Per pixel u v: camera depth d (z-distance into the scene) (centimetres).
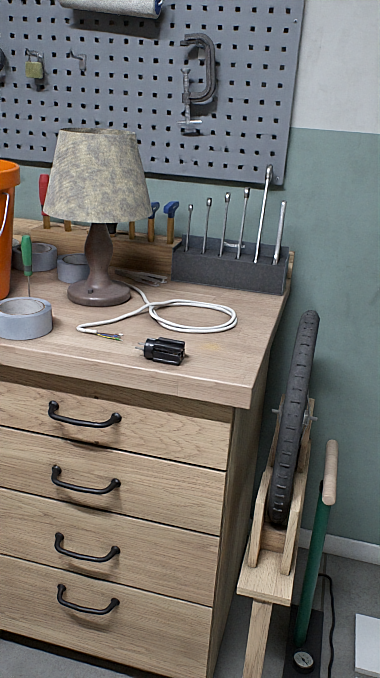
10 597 136.1
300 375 112.1
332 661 148.0
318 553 138.0
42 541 126.3
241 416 114.4
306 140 140.0
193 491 110.8
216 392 97.7
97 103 147.0
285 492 114.3
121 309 124.5
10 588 134.9
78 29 141.3
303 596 144.3
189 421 105.0
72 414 111.1
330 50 131.5
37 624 137.4
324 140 139.0
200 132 143.3
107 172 111.8
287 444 110.3
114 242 150.1
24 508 123.9
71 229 157.1
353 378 160.1
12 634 150.5
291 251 150.2
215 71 137.2
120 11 131.5
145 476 112.3
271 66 133.8
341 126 136.9
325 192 143.4
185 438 106.6
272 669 145.7
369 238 144.9
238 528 148.7
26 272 117.6
